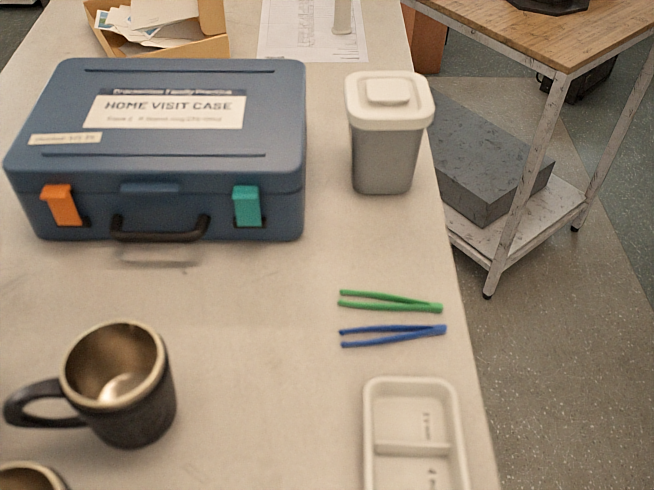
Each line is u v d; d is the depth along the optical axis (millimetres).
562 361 1588
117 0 1180
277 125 752
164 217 743
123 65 846
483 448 592
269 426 606
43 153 705
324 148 920
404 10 2540
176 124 750
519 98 2448
